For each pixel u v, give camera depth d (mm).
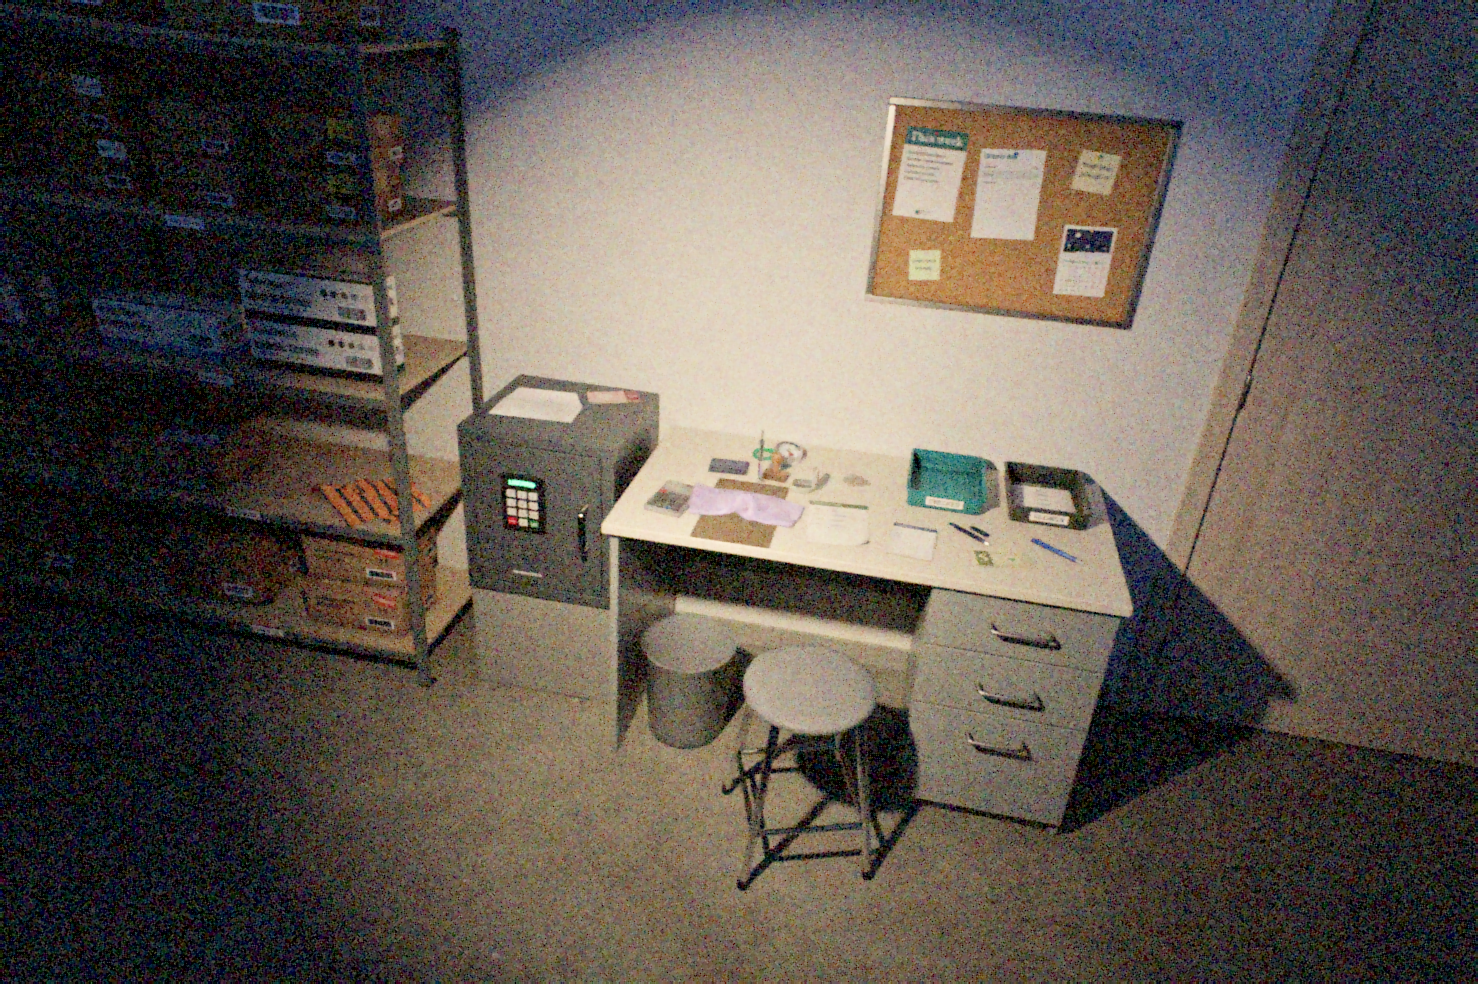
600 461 2438
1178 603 2750
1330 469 2498
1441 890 2400
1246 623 2736
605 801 2470
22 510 2898
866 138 2363
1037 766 2356
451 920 2134
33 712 2629
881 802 2528
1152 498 2626
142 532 3244
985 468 2560
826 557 2194
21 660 2814
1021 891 2303
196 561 2875
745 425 2768
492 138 2546
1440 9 2042
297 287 2395
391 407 2418
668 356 2720
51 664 2805
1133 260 2354
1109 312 2419
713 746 2672
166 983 1970
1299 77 2133
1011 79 2245
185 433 2852
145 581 2995
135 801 2375
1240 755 2782
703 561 2952
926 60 2262
